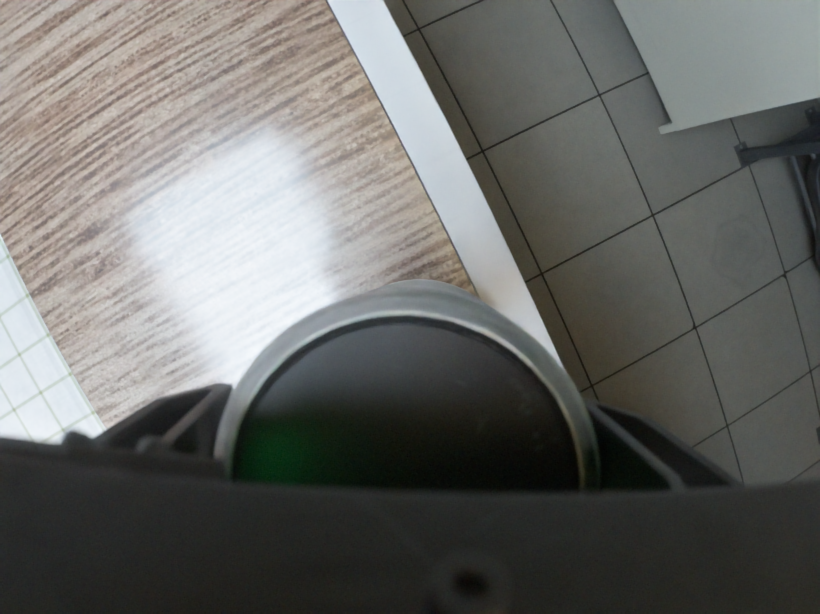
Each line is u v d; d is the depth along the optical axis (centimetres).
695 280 124.6
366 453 8.9
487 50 112.5
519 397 8.7
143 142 30.6
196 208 31.6
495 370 8.8
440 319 8.8
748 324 127.6
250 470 9.0
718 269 124.4
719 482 8.3
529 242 121.2
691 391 130.3
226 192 31.5
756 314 127.2
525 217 120.1
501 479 8.8
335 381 8.9
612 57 113.7
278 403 8.9
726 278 124.9
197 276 32.4
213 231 31.9
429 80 113.4
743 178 120.2
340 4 29.9
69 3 28.5
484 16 111.0
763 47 69.5
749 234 123.0
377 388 8.8
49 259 31.7
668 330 126.8
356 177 31.7
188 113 30.4
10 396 33.2
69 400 33.5
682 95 97.9
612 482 8.6
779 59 67.7
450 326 8.9
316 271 32.7
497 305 33.9
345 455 8.9
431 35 111.4
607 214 120.7
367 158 31.5
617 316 125.5
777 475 137.2
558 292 123.7
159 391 33.7
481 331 8.8
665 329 126.7
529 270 122.5
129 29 29.2
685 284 124.7
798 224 123.1
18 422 33.6
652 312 125.7
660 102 116.0
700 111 95.0
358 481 8.9
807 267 125.4
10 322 32.2
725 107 86.9
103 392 33.5
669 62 95.8
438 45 111.9
